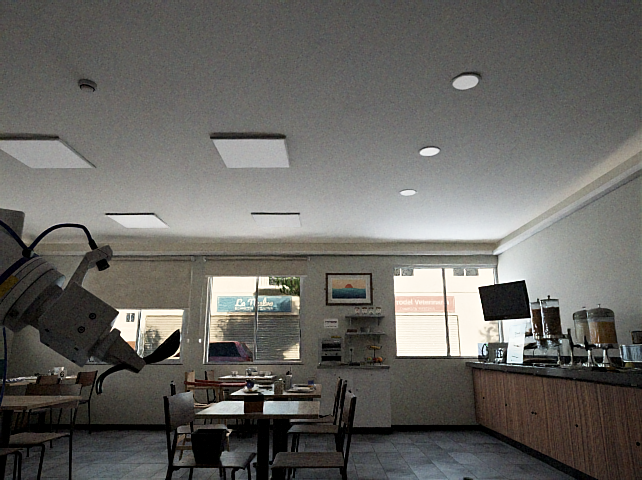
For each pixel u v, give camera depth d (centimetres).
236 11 232.1
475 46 258.7
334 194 503.4
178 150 393.0
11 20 238.4
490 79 290.2
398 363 683.8
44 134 363.9
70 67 277.9
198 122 344.8
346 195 506.6
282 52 263.9
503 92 304.8
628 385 332.8
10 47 259.6
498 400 577.3
